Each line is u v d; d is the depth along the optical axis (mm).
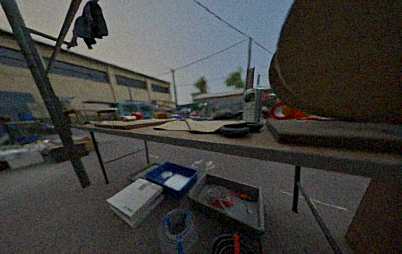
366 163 82
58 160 1416
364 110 106
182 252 422
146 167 1163
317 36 109
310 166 100
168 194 775
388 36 90
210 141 151
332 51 106
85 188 882
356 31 97
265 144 125
